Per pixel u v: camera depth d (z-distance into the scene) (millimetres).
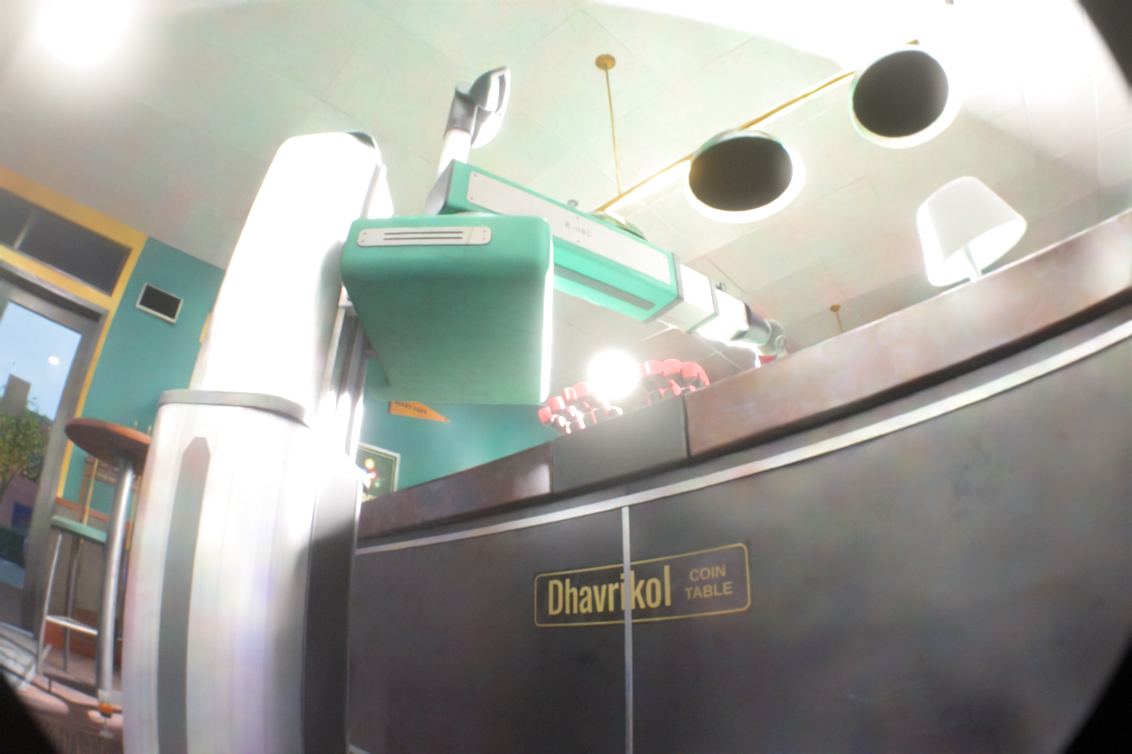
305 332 571
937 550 378
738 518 532
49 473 2347
